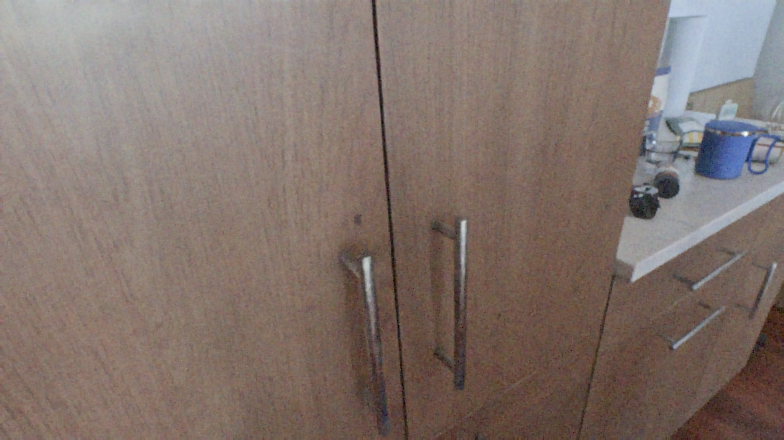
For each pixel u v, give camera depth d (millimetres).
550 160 450
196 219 273
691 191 814
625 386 849
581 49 412
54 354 257
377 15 289
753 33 1897
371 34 291
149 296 275
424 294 420
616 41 436
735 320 1136
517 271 493
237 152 272
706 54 1743
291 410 380
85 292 254
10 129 209
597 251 579
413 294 411
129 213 251
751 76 2048
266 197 293
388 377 437
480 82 359
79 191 234
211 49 243
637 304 726
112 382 283
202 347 309
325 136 301
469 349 498
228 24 243
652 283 727
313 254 332
